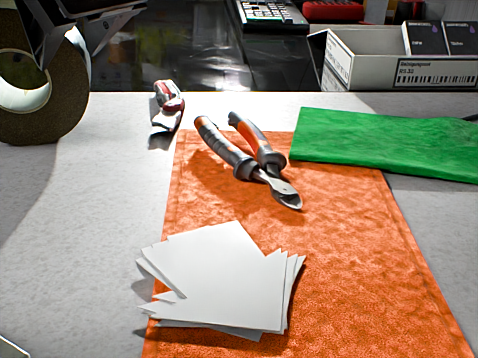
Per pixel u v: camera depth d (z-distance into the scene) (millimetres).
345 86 809
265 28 1036
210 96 747
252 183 544
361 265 442
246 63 914
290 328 378
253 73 837
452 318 395
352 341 371
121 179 546
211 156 589
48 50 508
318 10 1113
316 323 384
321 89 793
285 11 1089
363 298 408
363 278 428
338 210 510
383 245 466
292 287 415
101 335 370
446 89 819
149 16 1144
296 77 831
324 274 430
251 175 538
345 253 454
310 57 920
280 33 1038
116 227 476
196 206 504
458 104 768
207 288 402
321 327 381
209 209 500
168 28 1073
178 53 941
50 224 475
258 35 1019
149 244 458
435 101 773
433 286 424
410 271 438
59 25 468
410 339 375
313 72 855
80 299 398
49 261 433
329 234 476
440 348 369
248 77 821
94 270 426
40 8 464
